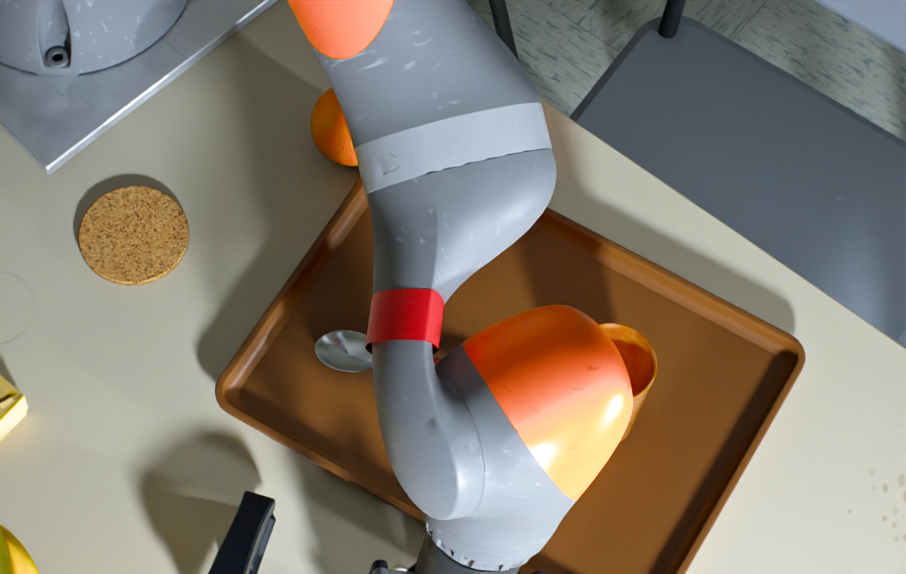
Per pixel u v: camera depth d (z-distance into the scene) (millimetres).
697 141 2493
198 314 2044
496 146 1589
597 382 1583
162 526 1948
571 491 1615
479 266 1616
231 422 1997
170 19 2161
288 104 2151
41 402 1998
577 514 1965
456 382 1592
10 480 1962
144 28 2139
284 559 1939
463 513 1599
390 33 1574
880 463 2002
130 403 2001
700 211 2114
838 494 1986
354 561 1941
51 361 2017
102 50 2127
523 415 1573
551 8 3115
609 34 3098
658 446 1997
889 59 3099
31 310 2040
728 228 2107
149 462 1976
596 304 2060
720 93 2523
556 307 1624
